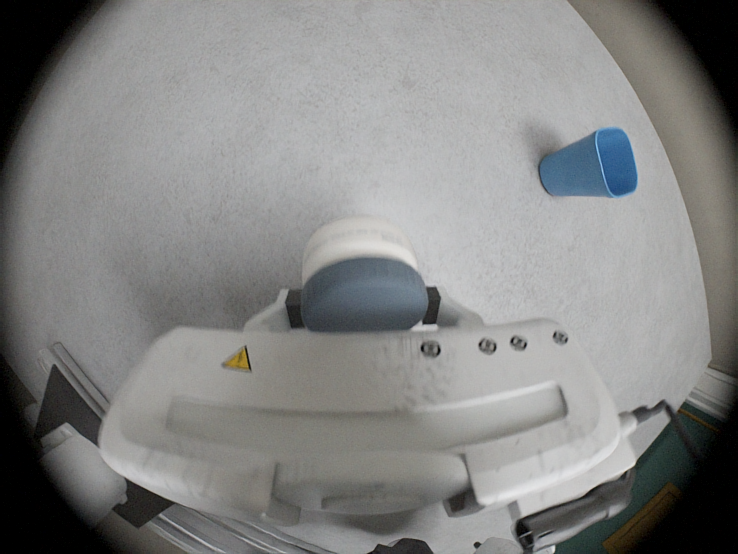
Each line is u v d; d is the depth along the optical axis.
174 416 0.064
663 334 0.307
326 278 0.111
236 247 0.241
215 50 0.206
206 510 0.052
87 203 0.216
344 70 0.223
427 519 0.319
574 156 0.181
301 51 0.216
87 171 0.210
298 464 0.050
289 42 0.213
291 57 0.216
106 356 0.245
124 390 0.061
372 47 0.220
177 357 0.085
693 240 0.286
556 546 0.447
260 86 0.219
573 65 0.231
